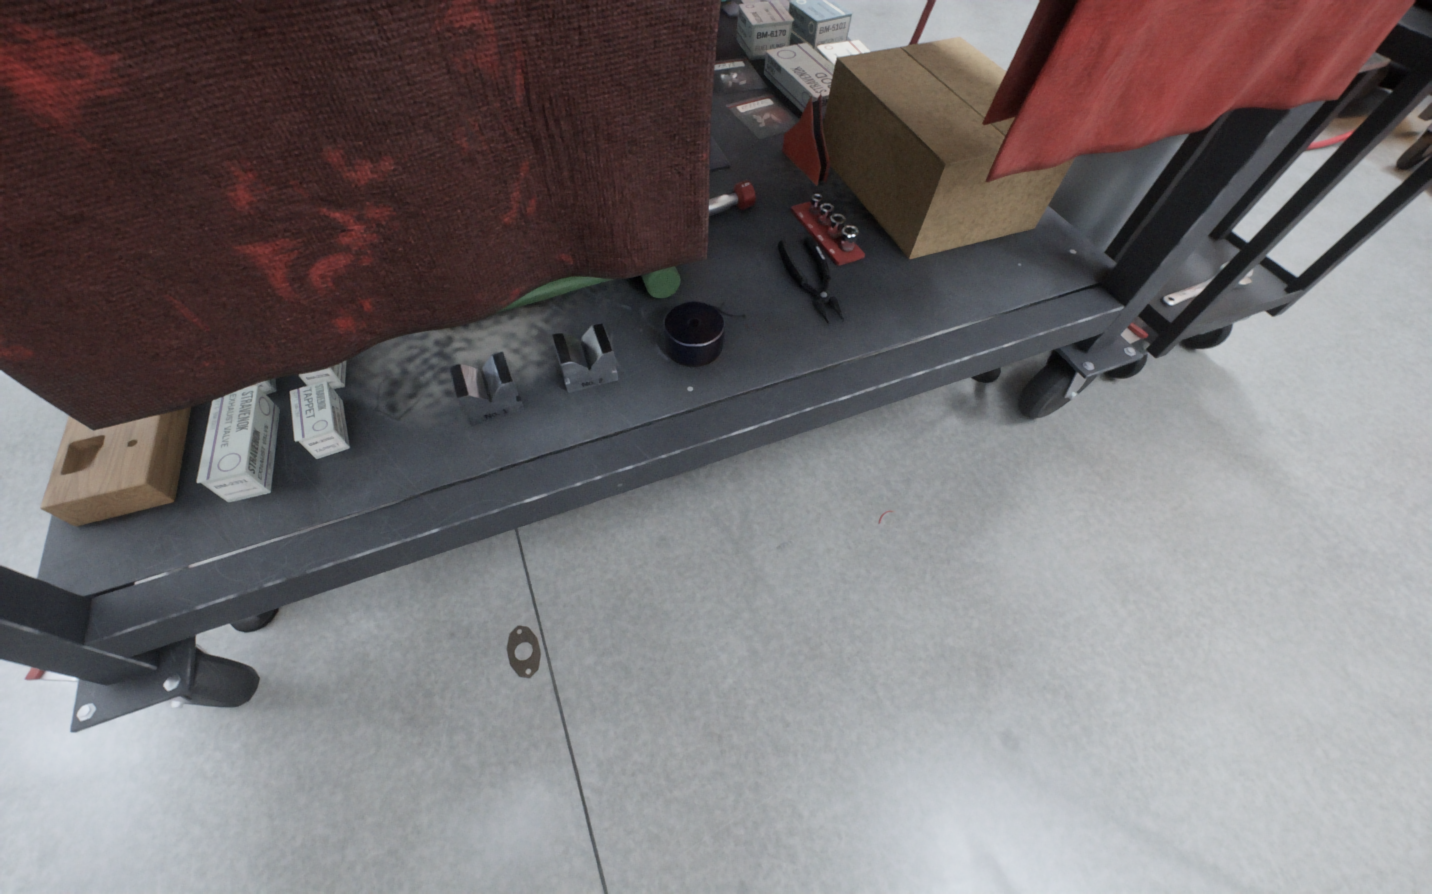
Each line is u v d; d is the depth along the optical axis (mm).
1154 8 332
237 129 220
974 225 811
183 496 609
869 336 741
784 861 684
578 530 915
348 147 235
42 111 195
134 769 732
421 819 704
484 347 726
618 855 686
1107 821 708
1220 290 844
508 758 741
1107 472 979
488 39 229
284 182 239
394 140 236
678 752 746
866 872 679
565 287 753
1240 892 671
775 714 771
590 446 650
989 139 734
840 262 809
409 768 734
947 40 885
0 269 220
